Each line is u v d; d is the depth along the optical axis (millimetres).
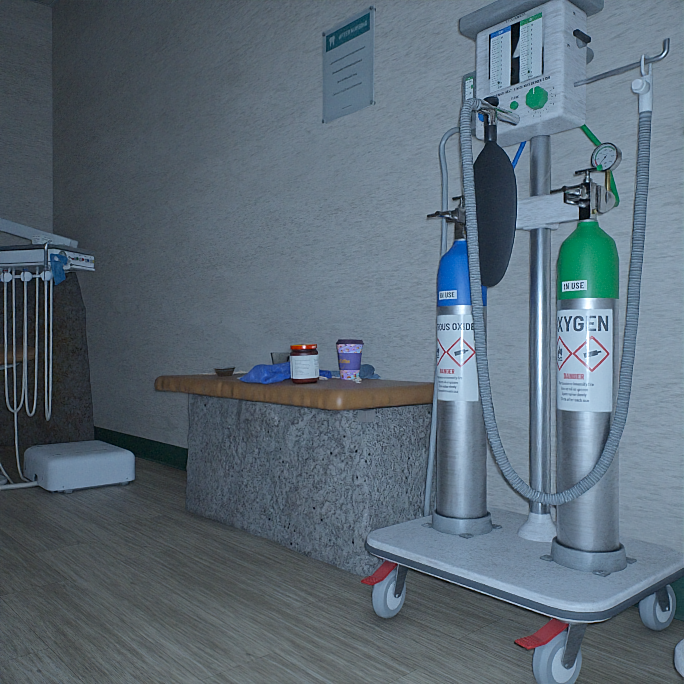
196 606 1436
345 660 1192
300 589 1536
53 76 4342
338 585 1562
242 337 2648
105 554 1792
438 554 1282
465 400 1421
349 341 1882
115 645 1252
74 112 4057
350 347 1882
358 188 2137
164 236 3160
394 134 2017
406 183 1979
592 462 1199
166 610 1415
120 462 2675
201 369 2892
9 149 4183
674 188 1401
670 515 1405
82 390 3822
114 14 3603
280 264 2456
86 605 1444
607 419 1200
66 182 4162
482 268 1302
